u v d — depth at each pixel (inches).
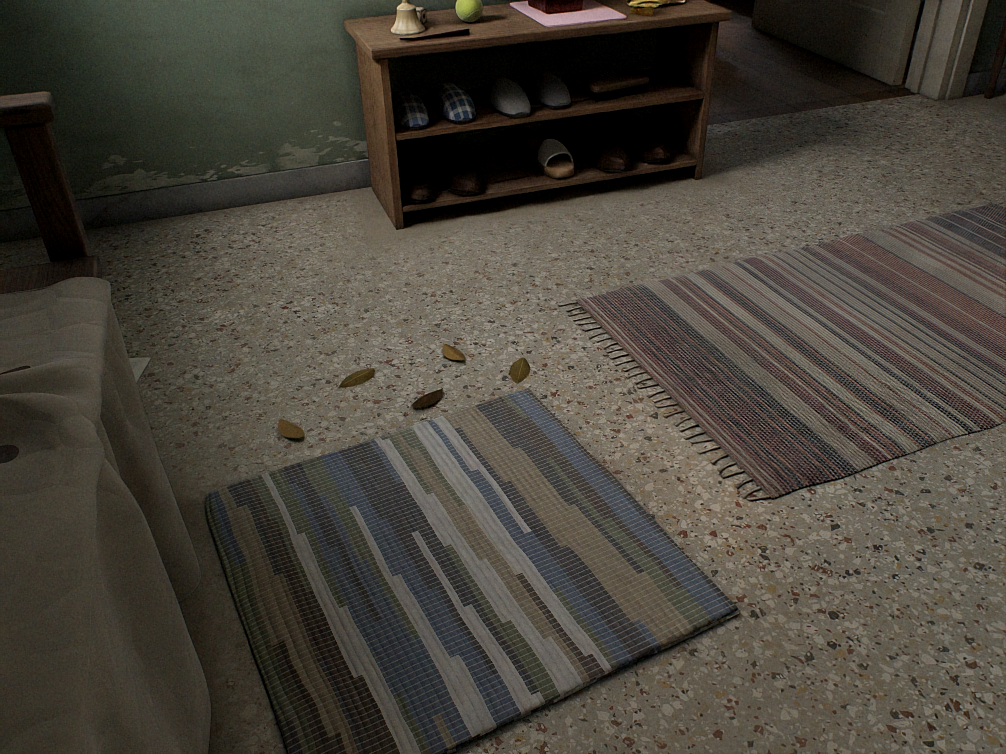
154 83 83.74
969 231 84.17
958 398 62.13
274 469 57.37
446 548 50.70
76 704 22.54
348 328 71.85
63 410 31.90
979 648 44.81
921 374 64.63
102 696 25.31
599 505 53.44
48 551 27.08
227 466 57.67
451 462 57.02
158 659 33.20
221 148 89.07
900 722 41.42
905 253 80.71
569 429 60.31
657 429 60.14
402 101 83.50
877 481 55.39
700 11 86.08
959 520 52.41
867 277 77.01
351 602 47.51
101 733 25.32
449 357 67.57
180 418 62.13
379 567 49.57
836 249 81.67
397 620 46.44
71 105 82.29
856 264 79.10
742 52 139.42
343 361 67.82
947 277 76.75
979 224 85.48
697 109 92.87
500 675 43.50
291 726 41.40
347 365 67.34
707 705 42.36
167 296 76.84
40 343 37.18
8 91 79.92
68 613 24.96
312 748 40.38
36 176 41.54
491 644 45.06
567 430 59.58
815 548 50.73
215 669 44.54
